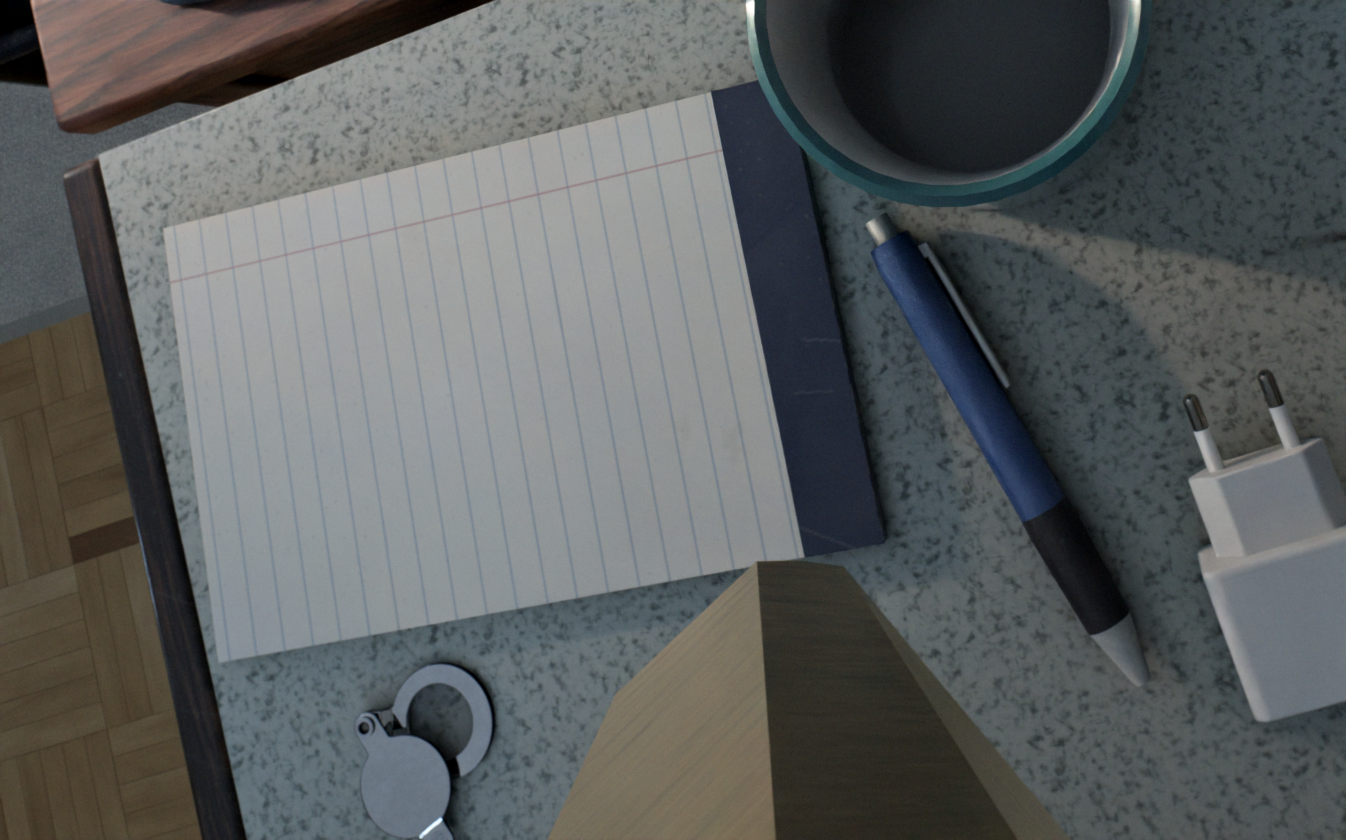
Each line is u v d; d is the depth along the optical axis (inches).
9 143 51.44
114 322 15.83
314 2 16.69
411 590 14.42
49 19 17.49
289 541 14.79
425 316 14.78
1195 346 13.22
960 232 13.85
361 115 15.48
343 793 14.51
